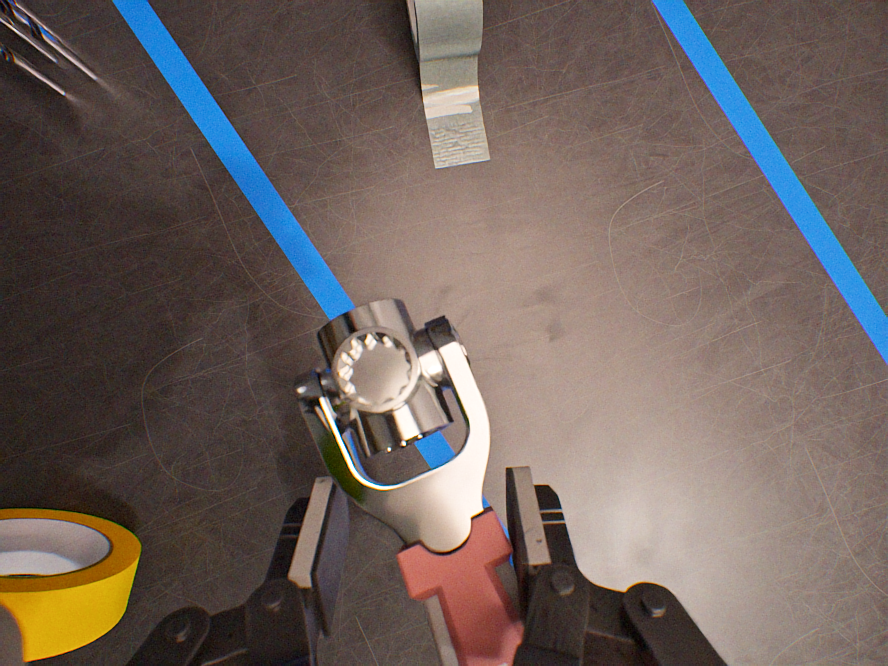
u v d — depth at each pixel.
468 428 0.158
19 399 0.376
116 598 0.319
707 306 0.404
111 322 0.380
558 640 0.114
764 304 0.406
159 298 0.382
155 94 0.384
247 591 0.383
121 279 0.381
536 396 0.396
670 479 0.401
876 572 0.409
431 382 0.159
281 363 0.386
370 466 0.389
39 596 0.280
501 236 0.396
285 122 0.389
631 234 0.401
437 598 0.148
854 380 0.410
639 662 0.120
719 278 0.405
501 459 0.394
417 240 0.393
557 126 0.399
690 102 0.405
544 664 0.105
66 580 0.295
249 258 0.386
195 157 0.385
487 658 0.142
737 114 0.407
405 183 0.393
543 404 0.396
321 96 0.390
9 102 0.378
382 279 0.391
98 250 0.380
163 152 0.384
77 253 0.379
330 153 0.390
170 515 0.381
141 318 0.381
